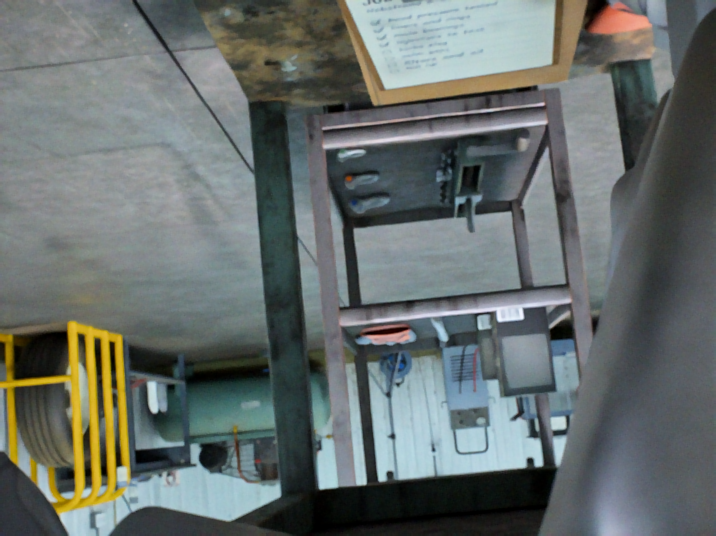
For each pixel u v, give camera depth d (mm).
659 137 67
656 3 138
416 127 1859
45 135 2229
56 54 1790
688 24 106
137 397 8241
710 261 54
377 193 2391
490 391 8574
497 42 1151
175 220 3185
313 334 7229
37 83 1919
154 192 2814
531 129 1979
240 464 8603
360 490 1344
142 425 8326
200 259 3893
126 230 3260
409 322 2145
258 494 8535
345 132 1866
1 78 1876
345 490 1345
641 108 1399
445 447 8522
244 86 1366
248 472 8436
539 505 1328
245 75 1325
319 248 1833
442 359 8335
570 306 1802
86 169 2524
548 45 1176
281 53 1261
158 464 6764
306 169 2728
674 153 63
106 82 1948
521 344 1863
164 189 2792
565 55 1226
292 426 1358
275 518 1010
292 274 1392
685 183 60
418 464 8513
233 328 6354
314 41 1233
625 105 1402
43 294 4352
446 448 8520
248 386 8179
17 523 91
